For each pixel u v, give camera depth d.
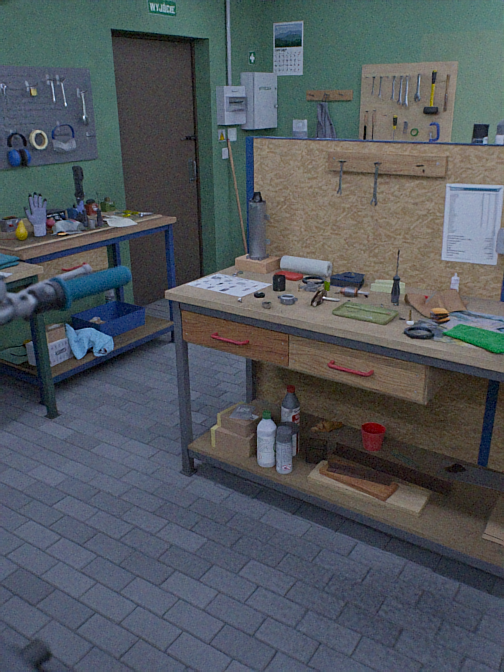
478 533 2.208
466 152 2.287
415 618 2.056
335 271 2.753
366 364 2.127
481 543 2.159
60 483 2.804
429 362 1.992
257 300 2.416
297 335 2.255
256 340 2.371
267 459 2.592
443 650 1.938
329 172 2.622
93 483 2.792
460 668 1.882
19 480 2.820
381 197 2.526
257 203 2.714
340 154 2.548
